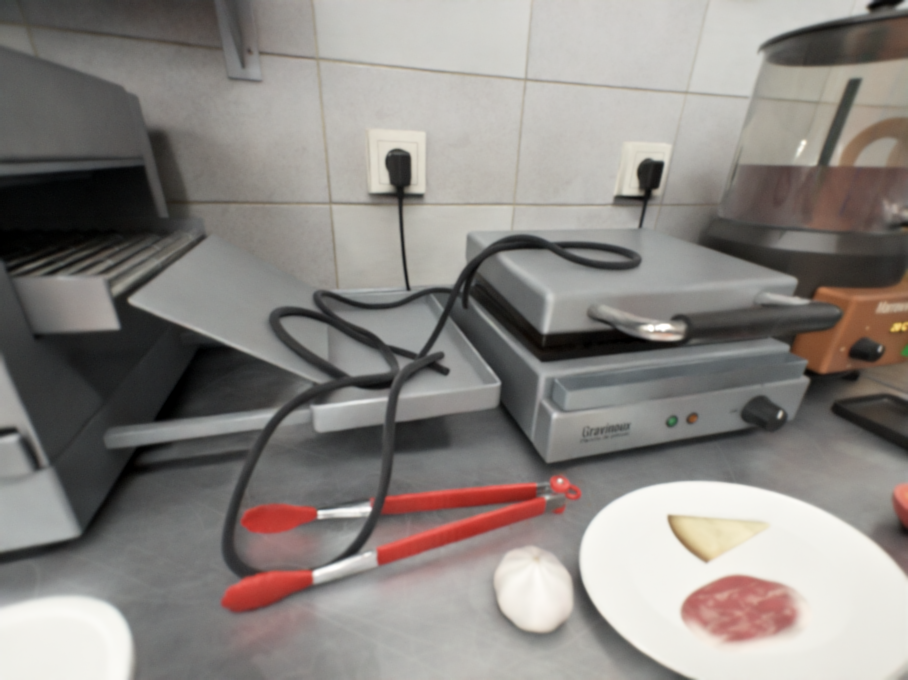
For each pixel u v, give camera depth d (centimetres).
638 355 43.2
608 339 42.1
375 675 25.0
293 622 27.6
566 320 38.8
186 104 53.5
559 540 34.1
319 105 57.5
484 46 60.4
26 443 27.1
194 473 39.7
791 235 51.9
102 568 30.8
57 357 29.7
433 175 65.3
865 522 37.3
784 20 71.7
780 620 28.1
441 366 44.4
